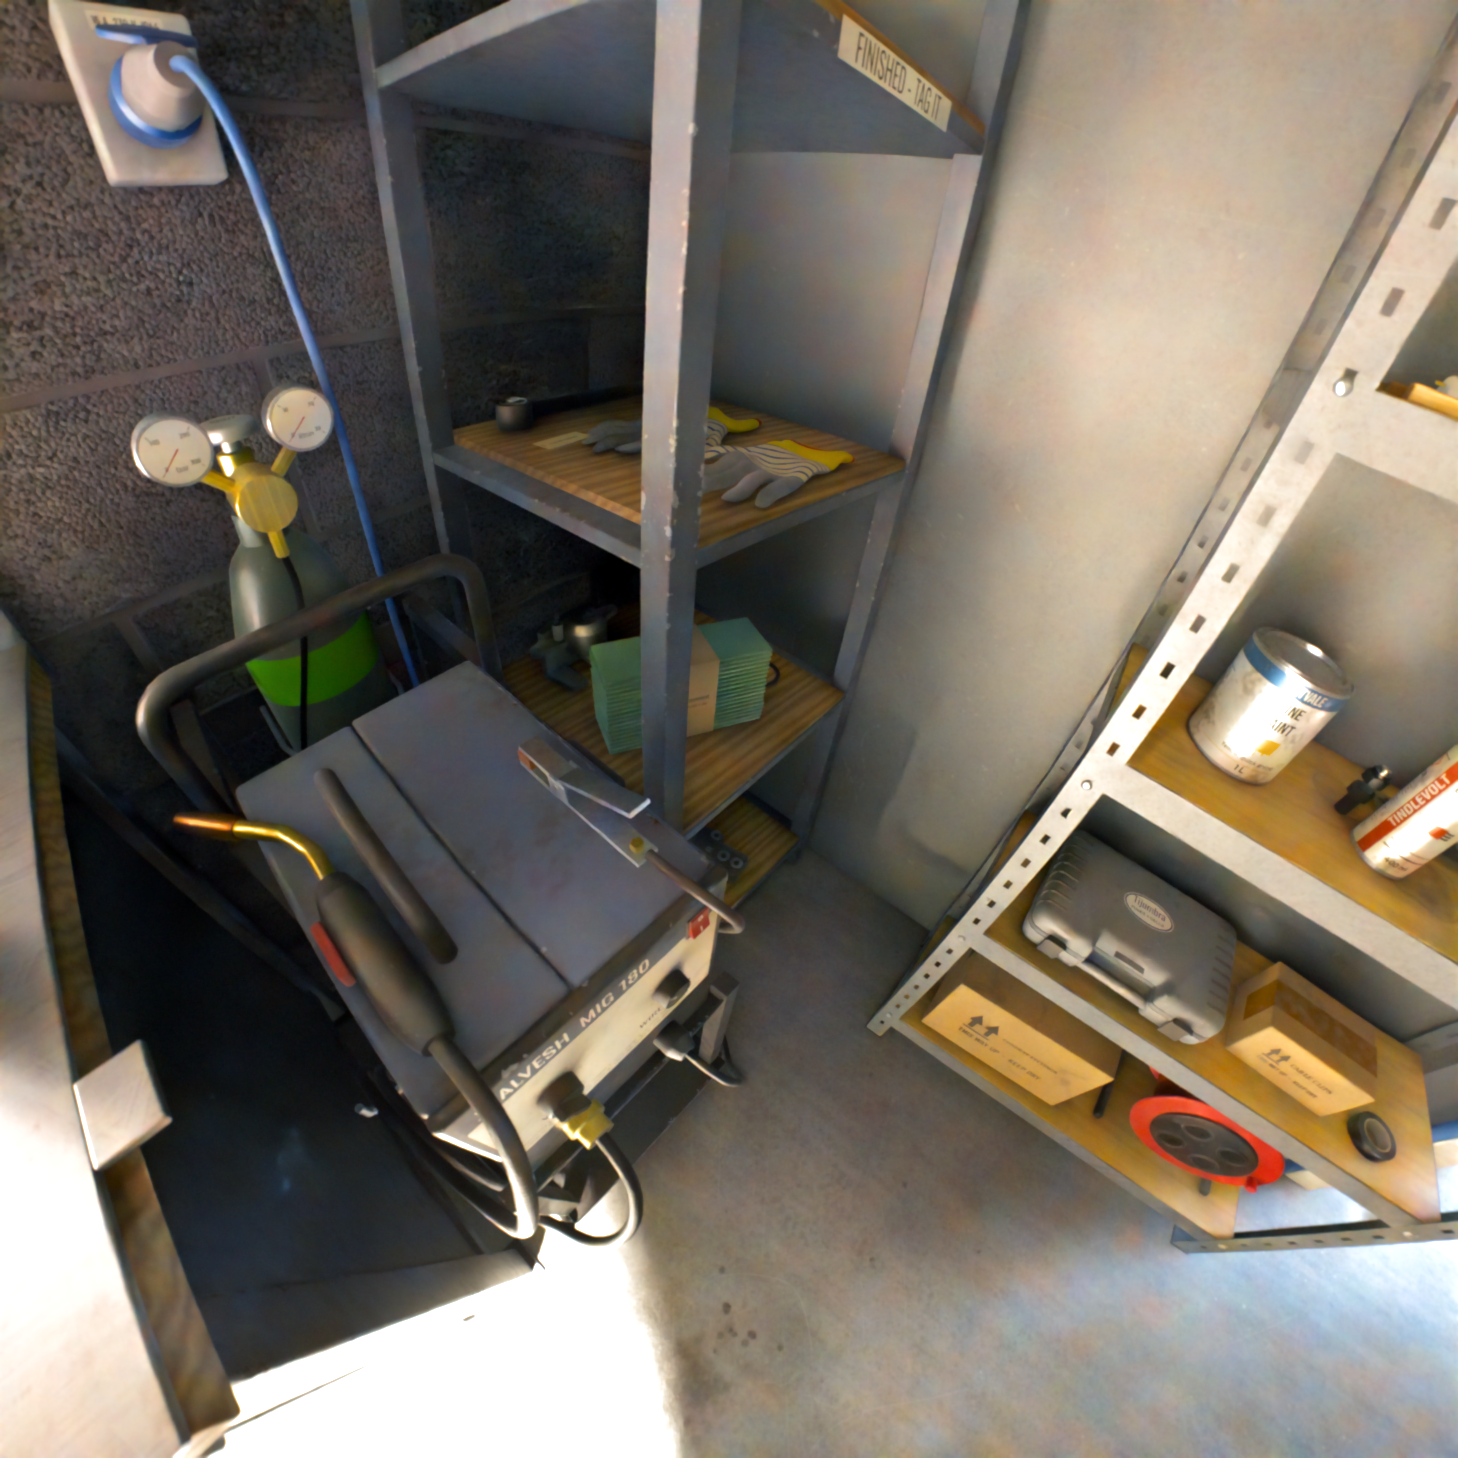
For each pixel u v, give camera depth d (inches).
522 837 17.10
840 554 37.19
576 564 40.45
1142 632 26.23
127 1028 12.77
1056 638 30.13
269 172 15.56
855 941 48.90
